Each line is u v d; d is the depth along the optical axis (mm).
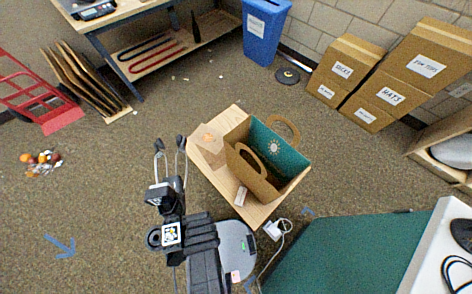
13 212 1236
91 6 1079
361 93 1398
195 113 1672
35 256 1107
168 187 337
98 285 1036
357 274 490
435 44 940
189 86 1851
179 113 1672
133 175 1369
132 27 1821
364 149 1480
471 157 1147
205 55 2109
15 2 1226
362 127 1578
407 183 1336
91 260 1096
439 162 1315
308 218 1215
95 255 1109
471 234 371
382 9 1250
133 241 1147
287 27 1884
